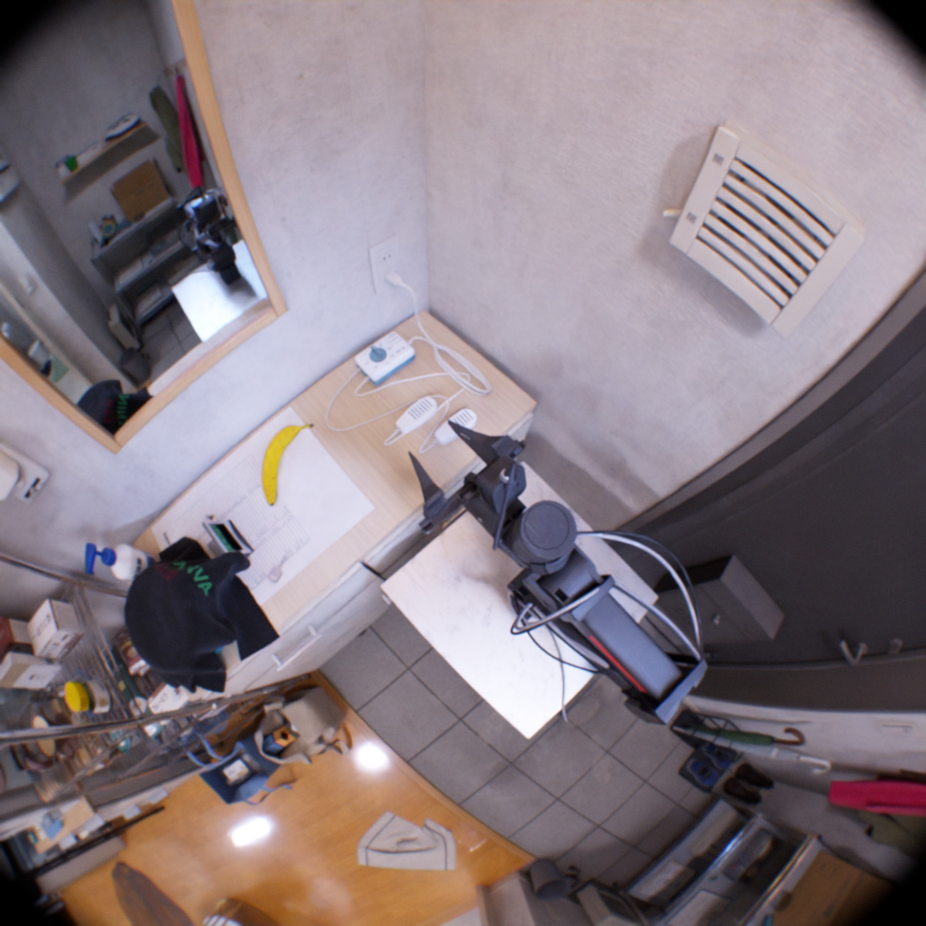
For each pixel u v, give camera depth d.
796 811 0.696
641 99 0.249
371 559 0.686
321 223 0.525
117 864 0.595
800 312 0.262
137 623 0.433
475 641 0.643
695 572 0.961
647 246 0.399
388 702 1.337
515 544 0.414
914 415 0.262
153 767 0.692
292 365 0.722
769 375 0.369
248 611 0.597
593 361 0.624
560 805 1.143
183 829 0.887
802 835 0.543
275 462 0.693
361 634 1.435
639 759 1.221
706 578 0.866
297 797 1.109
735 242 0.277
